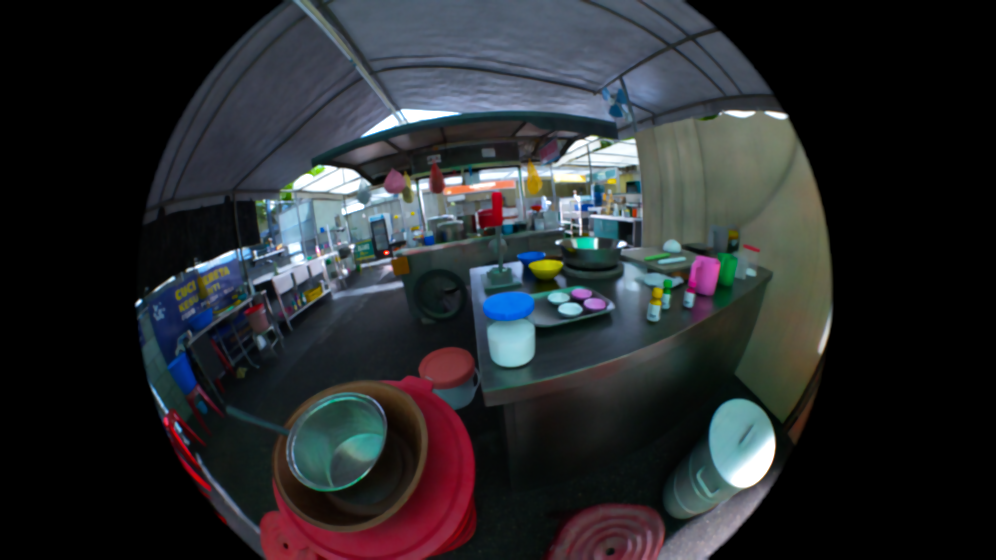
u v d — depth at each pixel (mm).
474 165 2149
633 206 2779
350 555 80
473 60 1289
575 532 217
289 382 1301
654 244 1477
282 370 1450
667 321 345
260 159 1325
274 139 1199
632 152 3946
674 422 556
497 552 358
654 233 1449
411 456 290
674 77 705
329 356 1723
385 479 205
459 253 2062
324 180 3377
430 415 388
